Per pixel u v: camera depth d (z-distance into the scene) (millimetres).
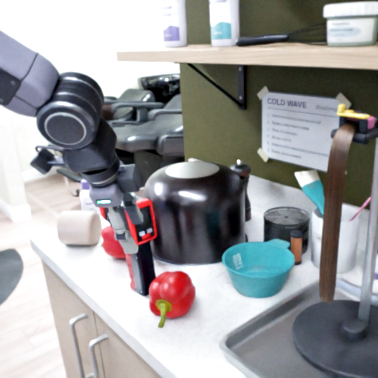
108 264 911
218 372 604
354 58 572
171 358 636
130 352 762
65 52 4311
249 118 1083
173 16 1011
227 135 1165
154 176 924
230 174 909
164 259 909
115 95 4779
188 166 948
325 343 620
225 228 878
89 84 423
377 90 800
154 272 791
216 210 854
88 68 4505
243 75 1049
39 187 4164
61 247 997
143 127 3809
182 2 1004
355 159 876
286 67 951
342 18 634
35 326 2131
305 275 827
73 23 4286
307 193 850
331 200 511
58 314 1094
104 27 4499
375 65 551
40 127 409
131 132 3677
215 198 851
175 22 1014
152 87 4486
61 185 4183
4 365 1877
